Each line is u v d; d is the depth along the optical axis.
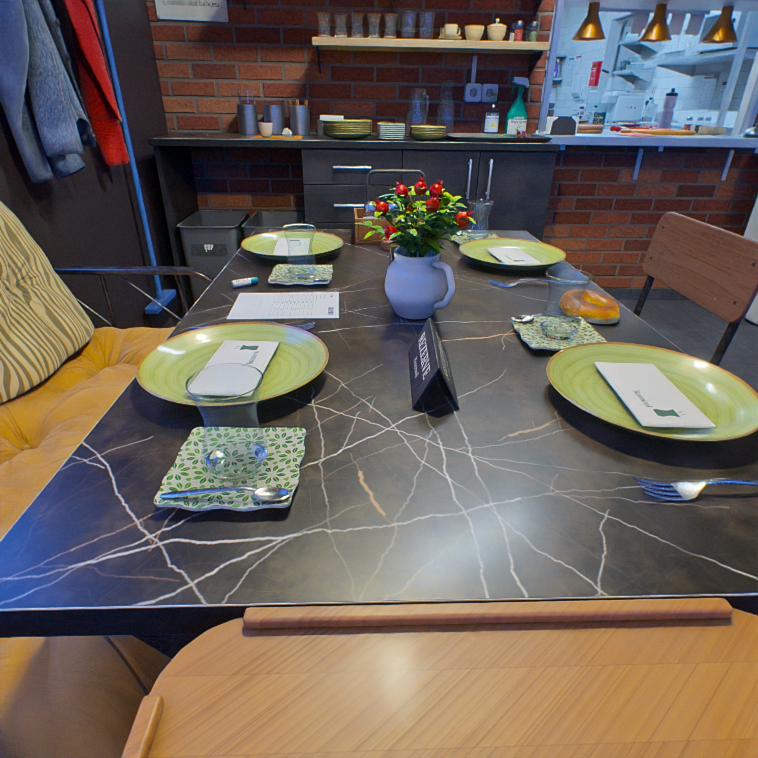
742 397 0.580
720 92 4.668
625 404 0.587
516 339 0.762
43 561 0.384
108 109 1.837
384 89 2.569
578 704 0.306
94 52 1.722
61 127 1.414
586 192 2.842
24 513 0.428
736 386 0.598
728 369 2.334
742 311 1.016
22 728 0.530
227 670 0.321
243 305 0.870
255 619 0.342
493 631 0.348
